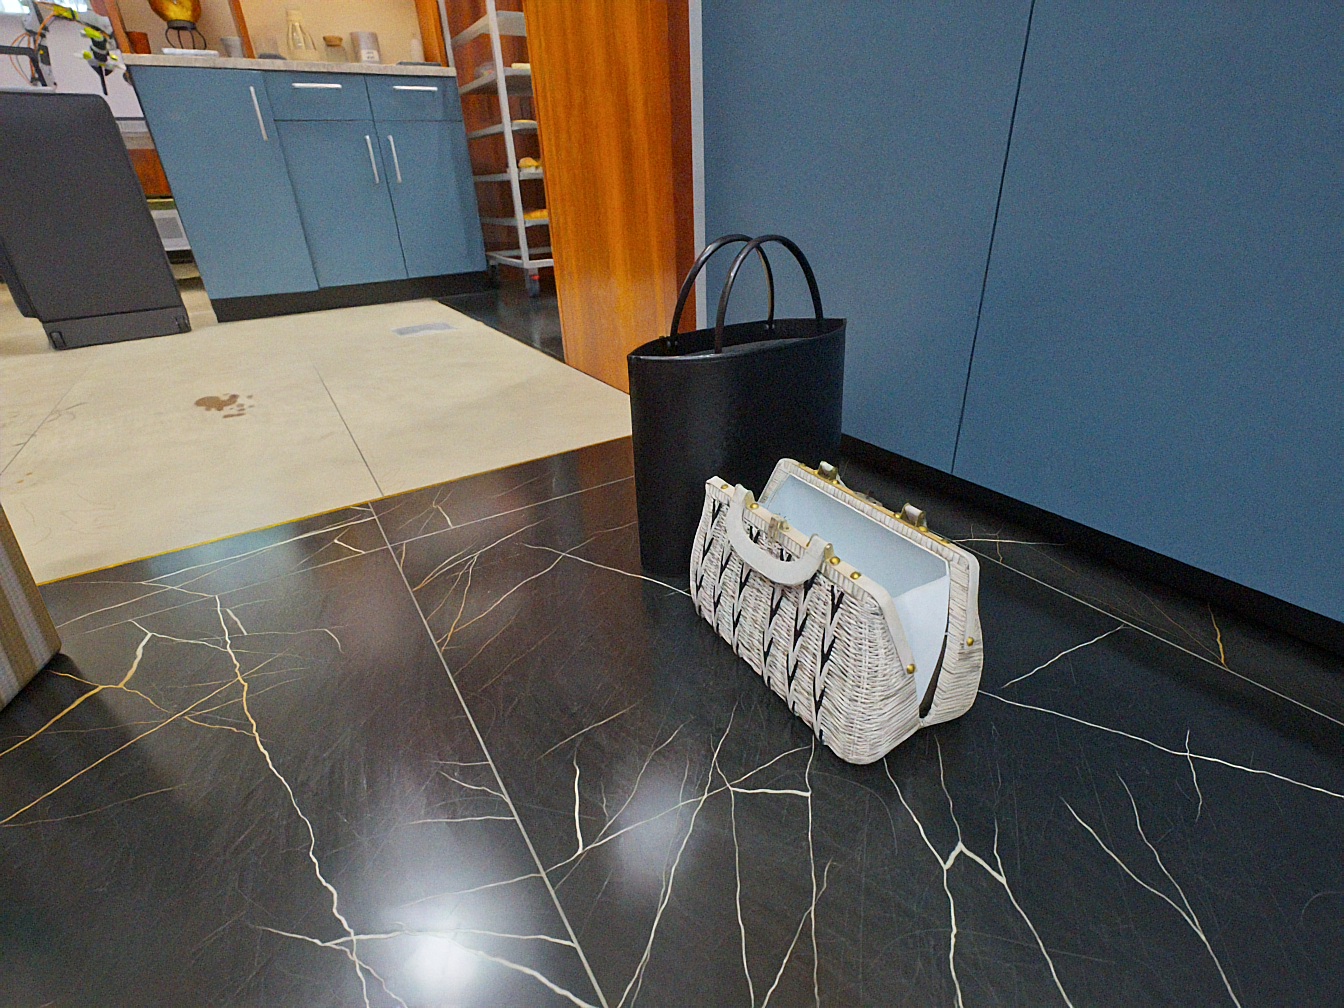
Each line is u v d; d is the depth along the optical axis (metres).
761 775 0.545
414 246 2.878
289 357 2.034
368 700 0.645
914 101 0.793
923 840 0.487
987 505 0.942
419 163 2.771
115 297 2.314
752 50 0.993
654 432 0.744
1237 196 0.564
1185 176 0.590
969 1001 0.392
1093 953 0.413
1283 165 0.534
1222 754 0.546
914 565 0.595
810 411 0.808
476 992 0.407
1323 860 0.461
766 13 0.950
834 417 0.851
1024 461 0.800
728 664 0.671
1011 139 0.709
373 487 1.110
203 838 0.513
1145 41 0.588
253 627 0.762
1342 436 0.549
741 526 0.609
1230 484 0.626
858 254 0.929
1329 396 0.549
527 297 2.939
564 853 0.489
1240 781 0.522
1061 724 0.582
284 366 1.929
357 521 0.998
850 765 0.551
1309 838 0.476
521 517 0.988
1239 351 0.592
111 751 0.598
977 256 0.779
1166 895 0.443
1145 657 0.656
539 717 0.615
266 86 2.417
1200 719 0.581
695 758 0.564
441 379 1.726
